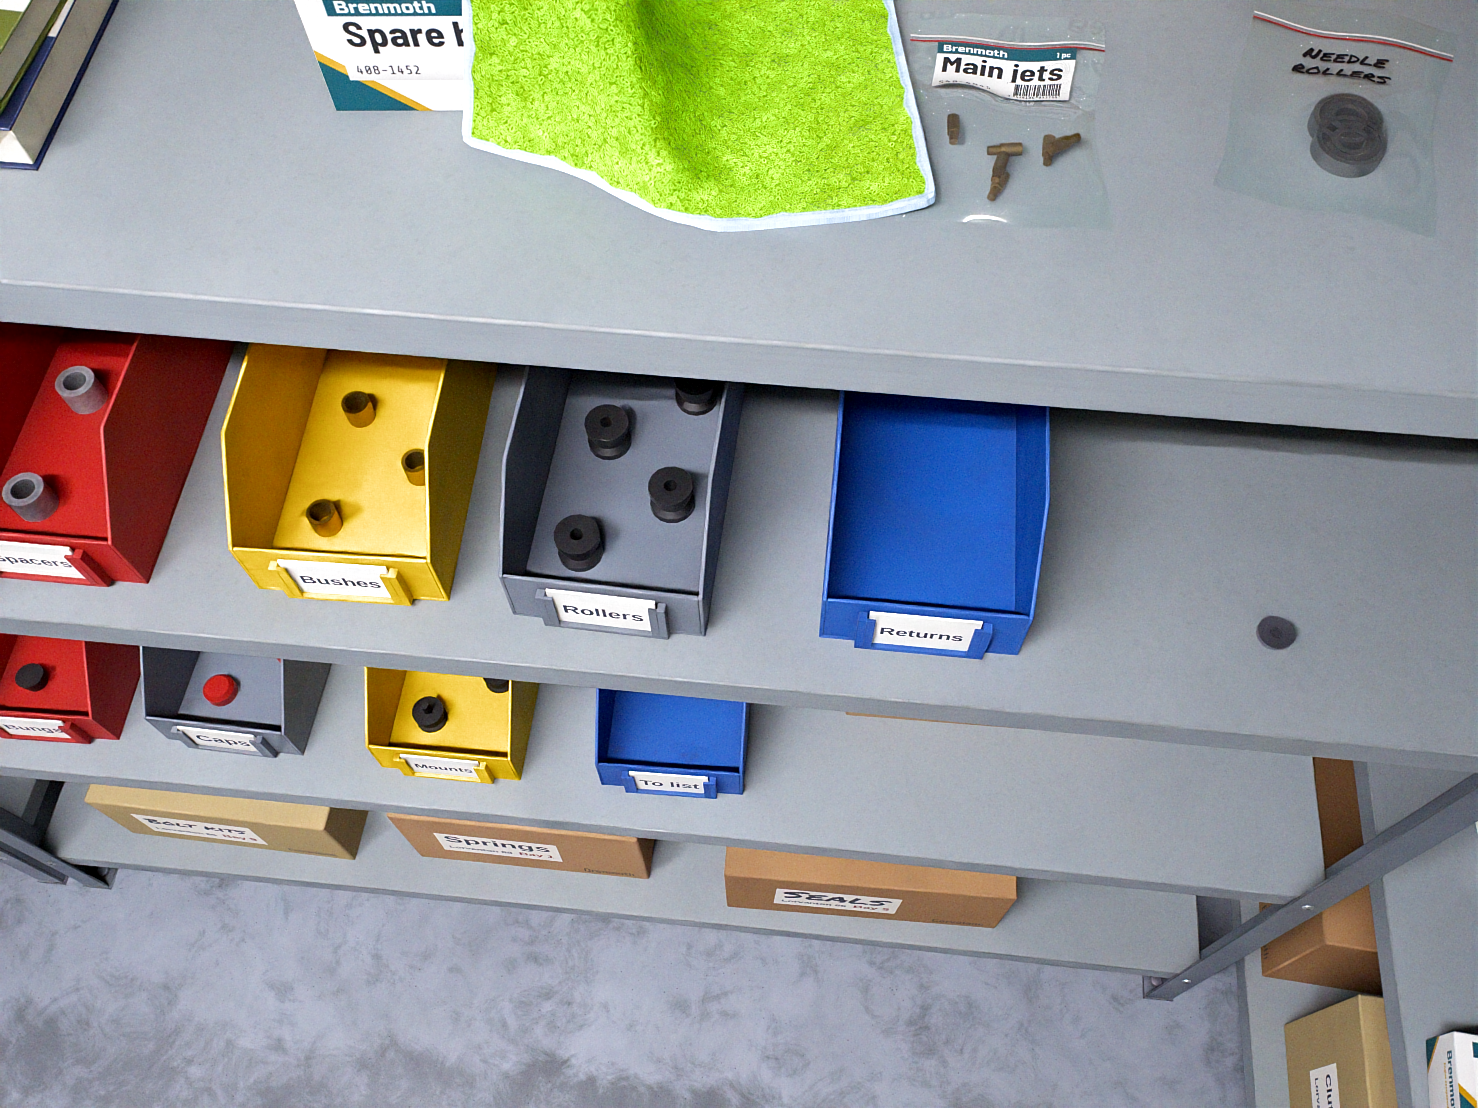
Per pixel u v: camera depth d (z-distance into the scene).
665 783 1.267
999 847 1.266
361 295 0.579
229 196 0.608
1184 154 0.613
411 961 1.757
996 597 0.945
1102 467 1.001
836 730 1.325
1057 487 0.993
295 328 0.592
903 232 0.593
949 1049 1.696
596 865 1.616
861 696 0.914
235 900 1.799
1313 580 0.953
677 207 0.588
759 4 0.660
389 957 1.760
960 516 0.977
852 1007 1.722
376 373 1.047
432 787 1.301
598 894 1.647
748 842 1.278
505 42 0.582
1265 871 1.252
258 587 0.957
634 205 0.596
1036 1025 1.709
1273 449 1.007
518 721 1.269
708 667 0.926
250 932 1.778
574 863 1.619
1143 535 0.972
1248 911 1.628
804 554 0.968
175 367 0.974
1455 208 0.595
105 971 1.757
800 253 0.588
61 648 1.374
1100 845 1.266
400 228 0.598
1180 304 0.571
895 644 0.923
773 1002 1.726
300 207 0.604
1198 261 0.583
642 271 0.584
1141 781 1.296
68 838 1.690
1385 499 0.985
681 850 1.672
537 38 0.580
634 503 0.986
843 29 0.651
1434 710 0.904
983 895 1.483
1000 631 0.894
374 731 1.271
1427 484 0.990
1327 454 1.004
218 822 1.579
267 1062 1.699
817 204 0.596
